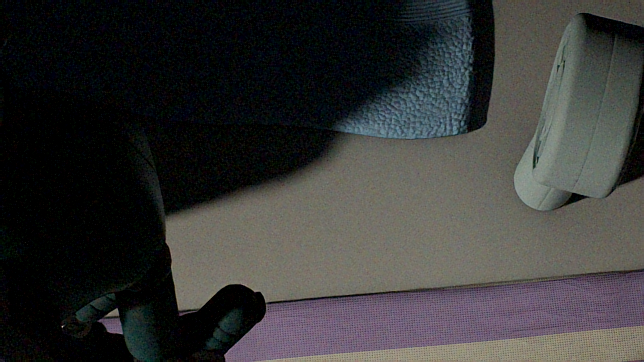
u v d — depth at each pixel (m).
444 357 0.949
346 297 0.954
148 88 0.974
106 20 0.984
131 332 0.568
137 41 0.981
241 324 0.578
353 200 0.970
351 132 0.977
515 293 0.957
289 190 0.970
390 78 0.980
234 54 0.981
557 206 0.965
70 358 0.576
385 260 0.963
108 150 0.524
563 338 0.953
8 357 0.514
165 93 0.974
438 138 0.980
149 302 0.554
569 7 1.000
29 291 0.520
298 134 0.978
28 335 0.509
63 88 0.973
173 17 0.986
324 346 0.948
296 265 0.961
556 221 0.971
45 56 0.976
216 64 0.979
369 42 0.986
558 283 0.960
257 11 0.988
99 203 0.523
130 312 0.558
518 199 0.973
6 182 0.507
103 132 0.527
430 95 0.979
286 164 0.974
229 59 0.980
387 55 0.984
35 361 0.519
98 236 0.525
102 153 0.523
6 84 0.510
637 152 0.982
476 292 0.957
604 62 0.796
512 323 0.954
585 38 0.801
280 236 0.964
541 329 0.953
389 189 0.972
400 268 0.963
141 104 0.972
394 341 0.949
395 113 0.976
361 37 0.987
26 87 0.979
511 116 0.984
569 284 0.960
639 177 0.978
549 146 0.801
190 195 0.968
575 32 0.805
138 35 0.982
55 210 0.517
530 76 0.990
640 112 0.793
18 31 0.979
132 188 0.529
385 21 0.989
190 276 0.958
